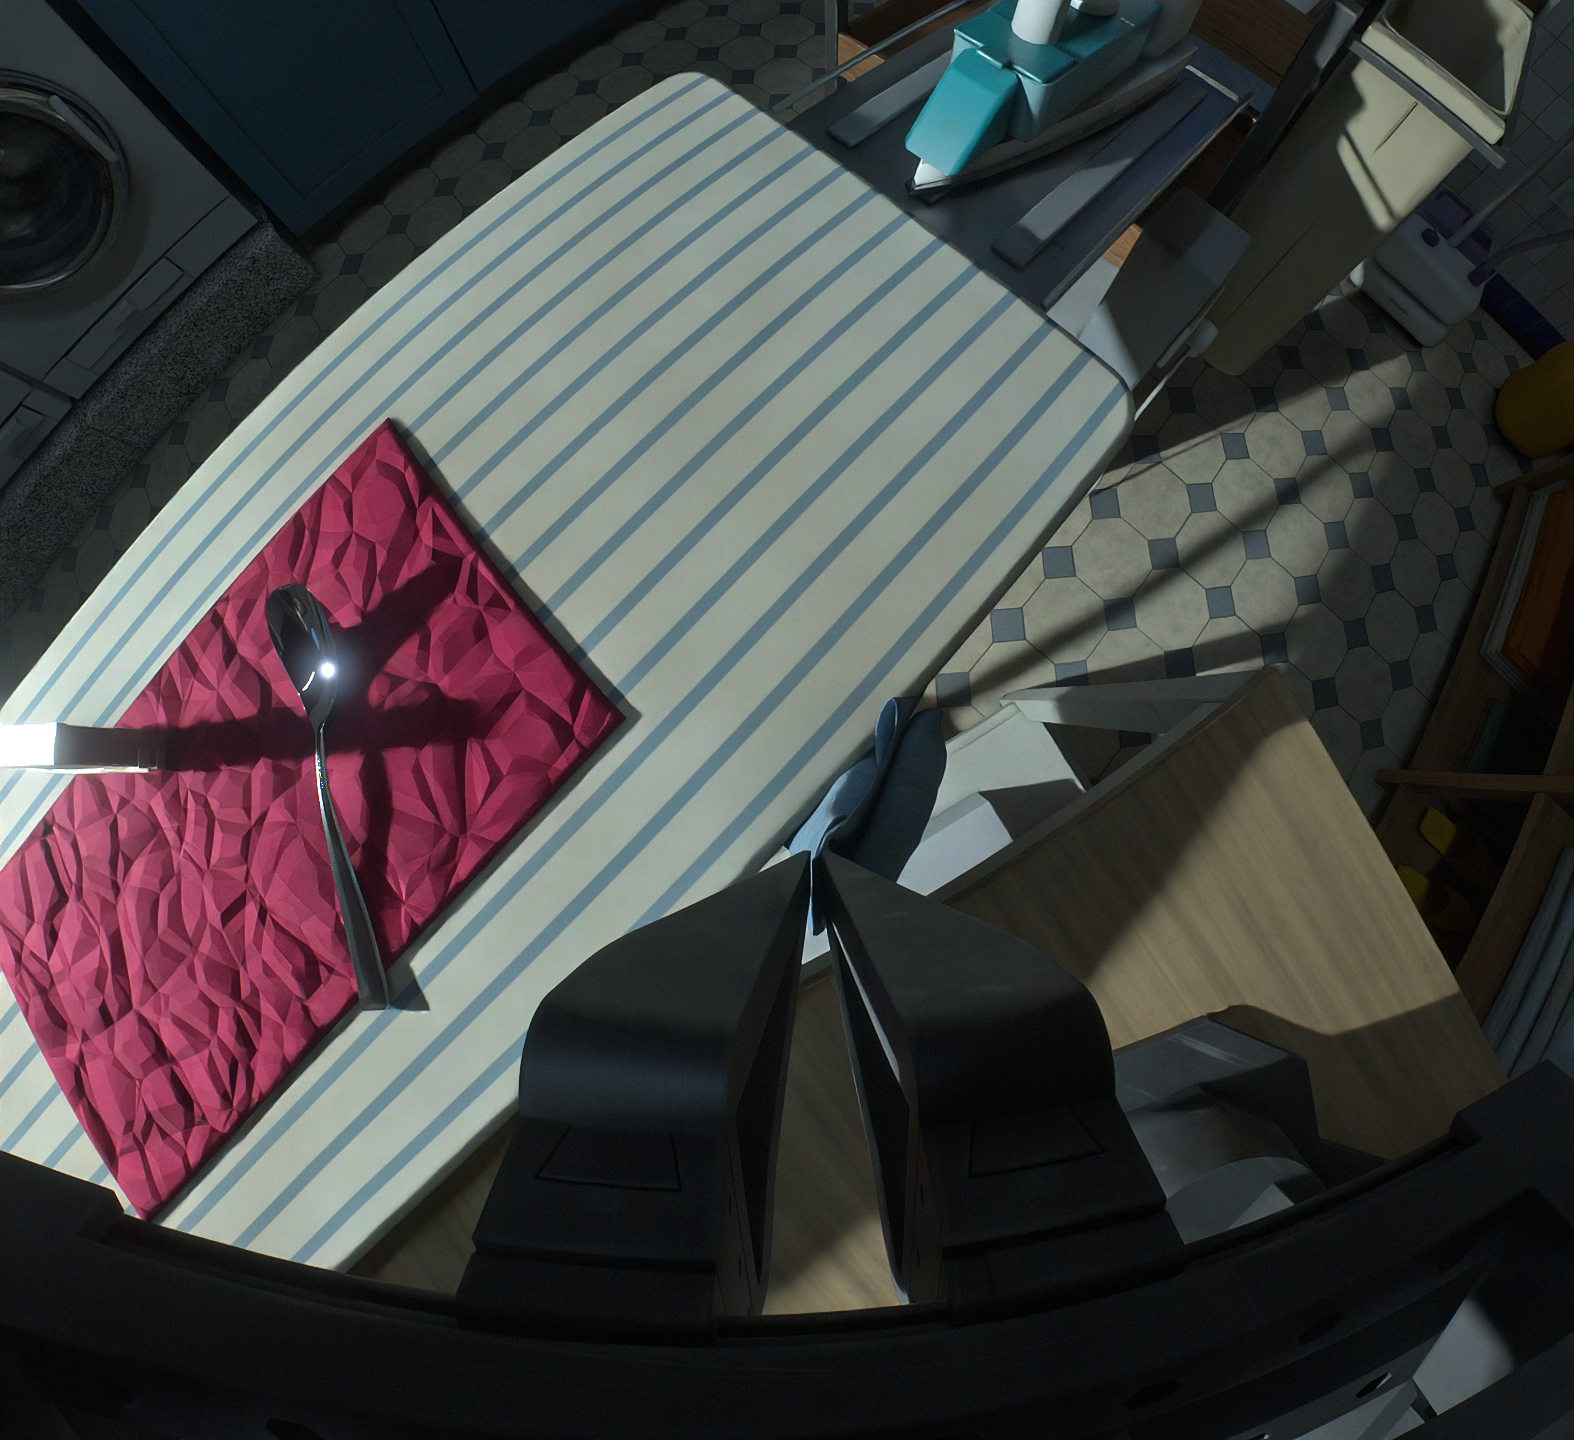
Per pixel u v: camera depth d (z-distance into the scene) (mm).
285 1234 138
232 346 1128
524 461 302
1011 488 325
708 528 302
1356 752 1134
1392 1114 284
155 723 218
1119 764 1094
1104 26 382
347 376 304
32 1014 142
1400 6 637
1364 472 1367
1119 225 400
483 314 327
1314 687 1177
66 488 876
